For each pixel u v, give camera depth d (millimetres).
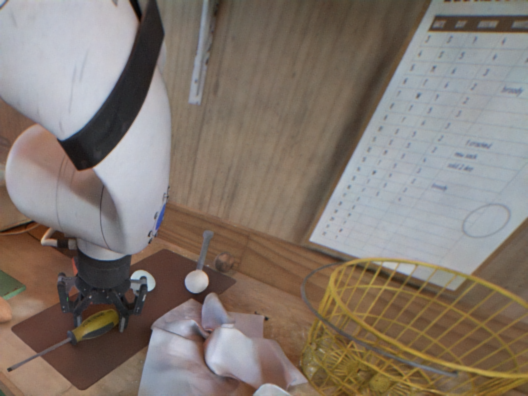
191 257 719
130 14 149
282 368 446
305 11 424
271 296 616
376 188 446
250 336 533
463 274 419
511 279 416
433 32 349
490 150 360
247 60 494
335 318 571
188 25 525
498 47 325
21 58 134
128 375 476
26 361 463
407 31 374
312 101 465
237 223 638
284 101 487
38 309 586
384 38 389
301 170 517
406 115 393
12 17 122
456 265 426
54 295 616
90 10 134
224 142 578
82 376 470
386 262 479
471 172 378
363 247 491
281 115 499
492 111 347
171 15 535
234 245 651
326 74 440
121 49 147
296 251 572
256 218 606
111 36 142
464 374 480
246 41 483
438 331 486
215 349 469
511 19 313
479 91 346
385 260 449
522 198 361
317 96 458
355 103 435
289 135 505
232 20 482
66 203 246
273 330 548
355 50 410
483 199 381
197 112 584
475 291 446
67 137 160
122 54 147
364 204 464
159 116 177
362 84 421
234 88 525
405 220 441
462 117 363
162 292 619
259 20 461
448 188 397
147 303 594
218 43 509
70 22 132
